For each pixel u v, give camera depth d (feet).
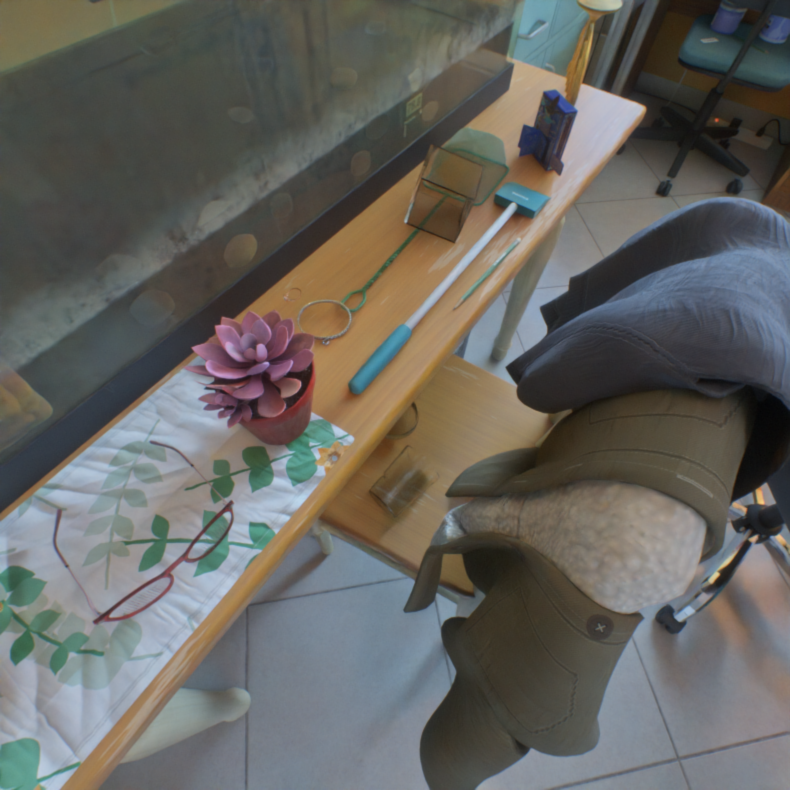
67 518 1.424
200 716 2.264
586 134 2.677
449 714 1.969
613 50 5.126
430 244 2.138
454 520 2.090
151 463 1.528
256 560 1.384
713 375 1.064
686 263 1.308
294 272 2.011
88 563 1.359
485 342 5.025
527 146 2.459
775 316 1.124
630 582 1.086
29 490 1.468
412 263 2.068
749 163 7.023
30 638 1.254
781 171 6.376
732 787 3.118
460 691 2.012
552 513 1.401
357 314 1.901
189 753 3.101
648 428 1.150
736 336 1.060
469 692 1.775
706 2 6.656
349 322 1.844
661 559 1.048
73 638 1.258
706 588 3.402
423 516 2.504
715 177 6.798
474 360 4.893
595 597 1.160
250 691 3.295
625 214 6.268
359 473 2.619
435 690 3.341
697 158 7.039
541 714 1.337
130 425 1.597
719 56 5.431
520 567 1.511
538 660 1.280
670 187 6.378
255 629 3.500
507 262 2.095
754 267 1.188
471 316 1.928
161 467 1.522
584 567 1.175
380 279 2.009
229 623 1.344
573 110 2.226
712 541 1.118
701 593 3.402
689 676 3.449
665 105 7.836
